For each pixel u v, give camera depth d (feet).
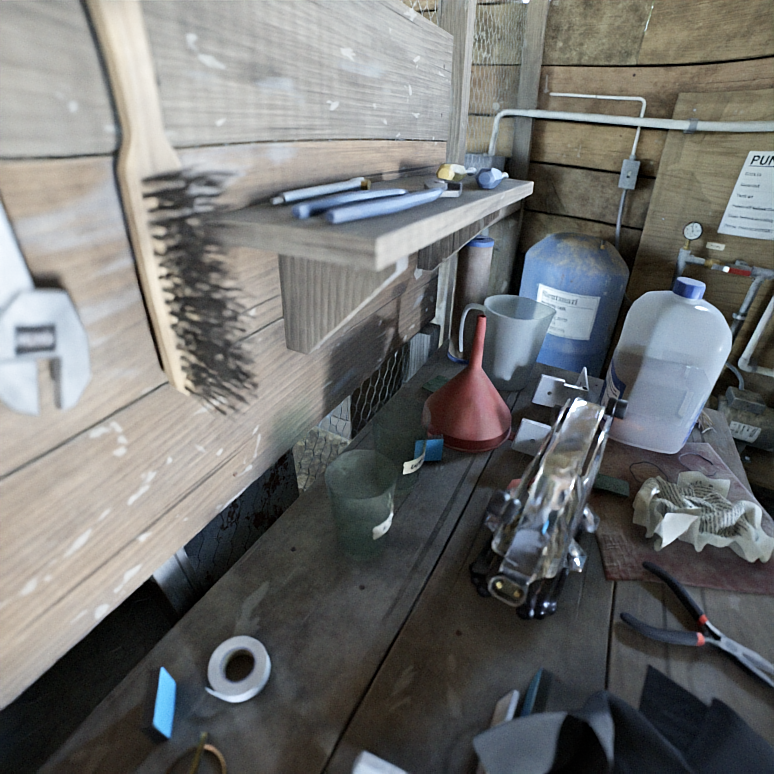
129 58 0.648
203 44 0.883
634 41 3.931
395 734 0.970
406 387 2.484
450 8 2.337
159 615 1.696
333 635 1.212
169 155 0.777
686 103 3.880
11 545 0.793
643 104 4.102
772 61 3.550
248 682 1.034
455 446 2.005
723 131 3.834
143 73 0.676
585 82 4.323
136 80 0.669
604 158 4.608
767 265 4.139
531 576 1.154
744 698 1.041
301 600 1.315
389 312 2.266
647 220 4.592
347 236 0.854
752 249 4.147
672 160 4.173
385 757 0.926
